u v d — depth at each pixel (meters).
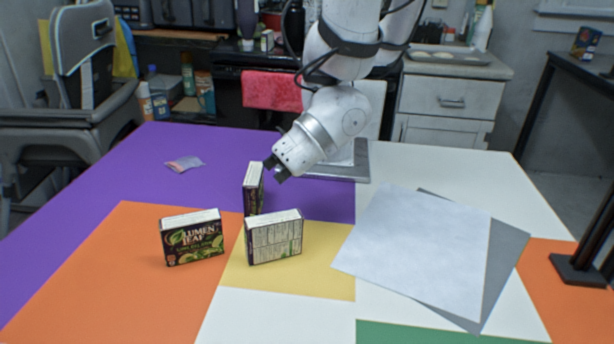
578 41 1.726
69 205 0.677
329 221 0.671
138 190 0.727
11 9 1.557
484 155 0.920
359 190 0.762
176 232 0.533
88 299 0.504
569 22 1.877
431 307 0.517
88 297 0.507
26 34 1.642
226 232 0.633
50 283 0.524
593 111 2.102
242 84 1.493
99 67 1.301
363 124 0.567
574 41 1.760
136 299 0.507
